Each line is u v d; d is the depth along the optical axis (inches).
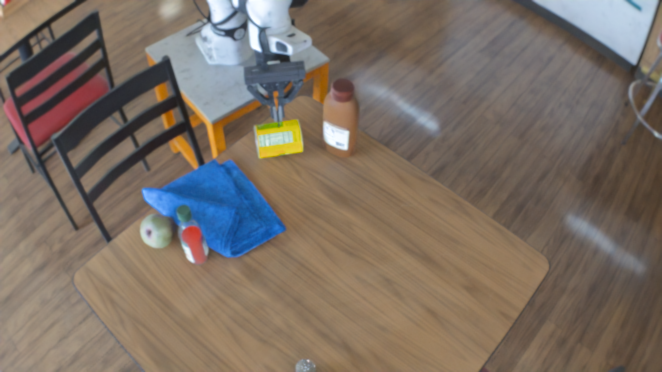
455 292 41.71
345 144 48.14
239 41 66.09
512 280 42.38
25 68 54.11
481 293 41.66
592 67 106.55
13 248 74.76
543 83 101.74
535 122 94.81
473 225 45.62
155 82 53.99
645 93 103.05
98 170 85.10
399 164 49.46
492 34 110.66
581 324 70.35
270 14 40.80
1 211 78.95
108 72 68.74
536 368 66.50
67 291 71.23
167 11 112.70
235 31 64.41
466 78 101.17
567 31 113.92
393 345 38.94
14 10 66.40
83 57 62.08
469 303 41.12
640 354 66.24
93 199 53.87
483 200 83.71
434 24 111.53
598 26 105.47
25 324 66.91
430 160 88.34
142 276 41.63
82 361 64.77
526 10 118.00
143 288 40.98
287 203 46.49
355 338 39.24
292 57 69.02
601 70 106.24
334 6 114.11
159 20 110.61
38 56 54.75
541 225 81.02
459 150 89.88
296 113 52.98
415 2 116.46
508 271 42.89
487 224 45.71
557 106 97.86
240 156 49.49
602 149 91.57
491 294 41.60
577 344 68.40
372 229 45.15
